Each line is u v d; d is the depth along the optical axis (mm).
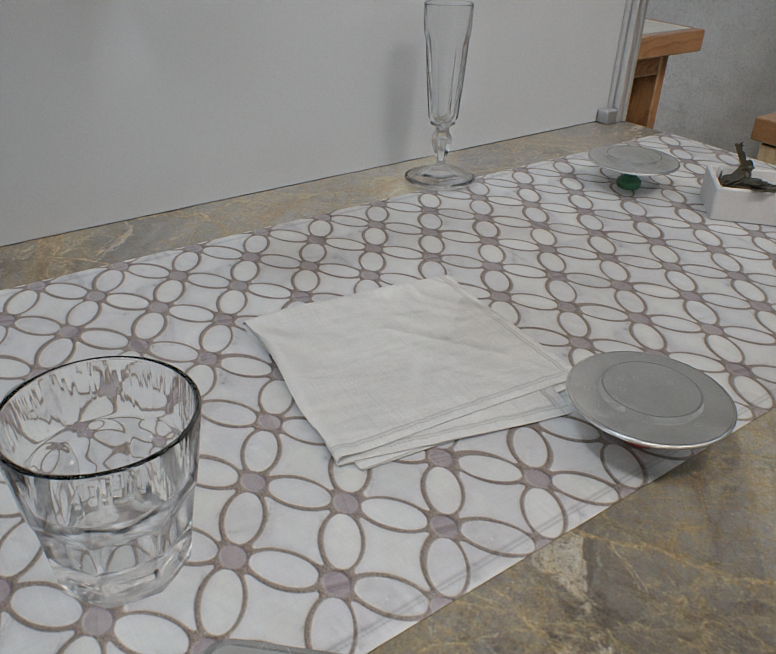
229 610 346
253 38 713
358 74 797
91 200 689
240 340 541
